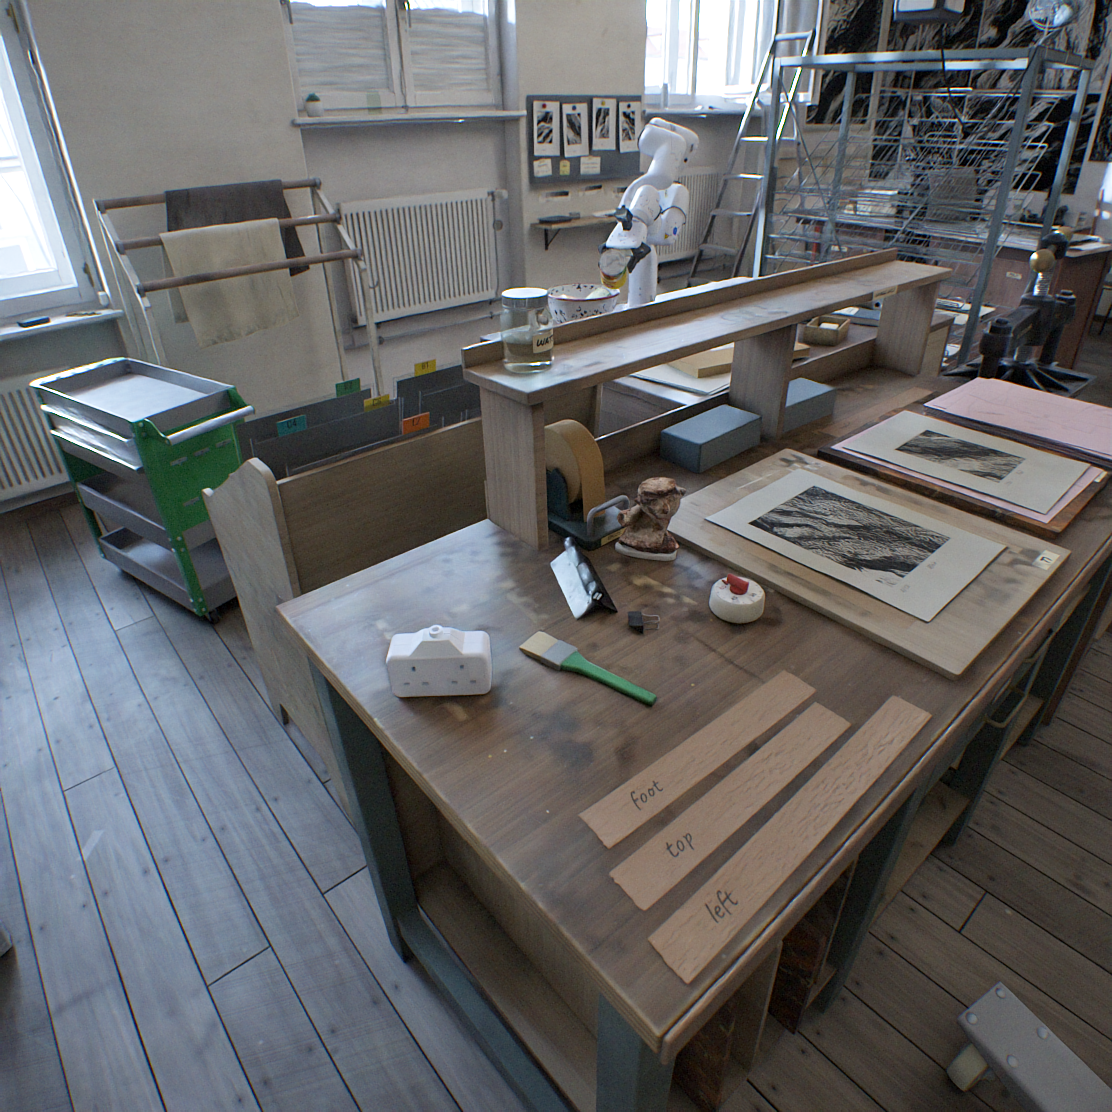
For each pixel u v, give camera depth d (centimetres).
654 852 66.0
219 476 228.6
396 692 83.8
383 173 362.9
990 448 138.0
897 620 93.2
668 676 86.9
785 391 142.1
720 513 118.5
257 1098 122.7
